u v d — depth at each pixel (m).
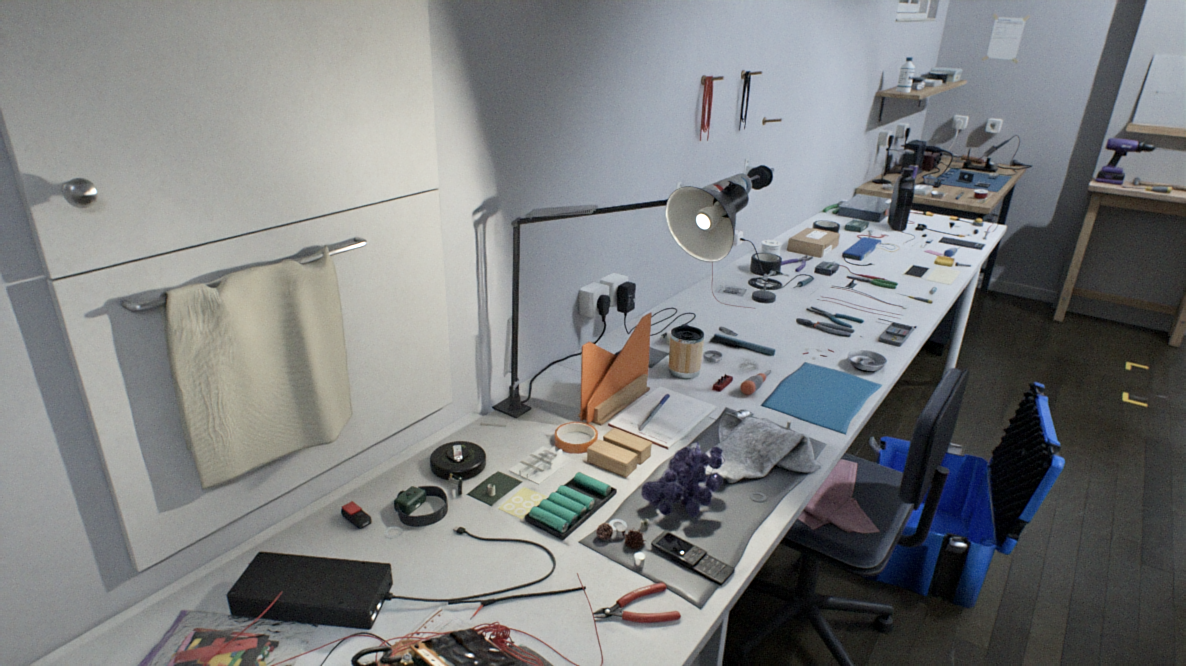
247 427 1.086
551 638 1.033
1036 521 2.477
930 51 4.108
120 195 0.899
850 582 2.193
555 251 1.702
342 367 1.217
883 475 1.892
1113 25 3.779
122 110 0.877
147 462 1.015
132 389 0.972
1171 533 2.437
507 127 1.462
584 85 1.629
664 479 1.299
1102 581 2.223
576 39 1.565
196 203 0.977
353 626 1.036
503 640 0.886
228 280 1.005
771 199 2.725
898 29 3.490
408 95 1.215
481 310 1.542
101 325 0.920
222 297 0.991
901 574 2.161
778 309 2.173
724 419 1.542
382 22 1.138
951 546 2.023
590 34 1.600
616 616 1.073
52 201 0.842
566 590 1.112
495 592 1.105
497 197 1.491
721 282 2.372
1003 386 3.363
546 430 1.532
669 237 2.144
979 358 3.629
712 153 2.230
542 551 1.196
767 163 2.603
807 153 2.912
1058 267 4.277
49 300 0.885
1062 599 2.150
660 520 1.272
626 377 1.632
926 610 2.098
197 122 0.951
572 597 1.105
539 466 1.393
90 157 0.862
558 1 1.488
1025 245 4.338
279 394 1.117
